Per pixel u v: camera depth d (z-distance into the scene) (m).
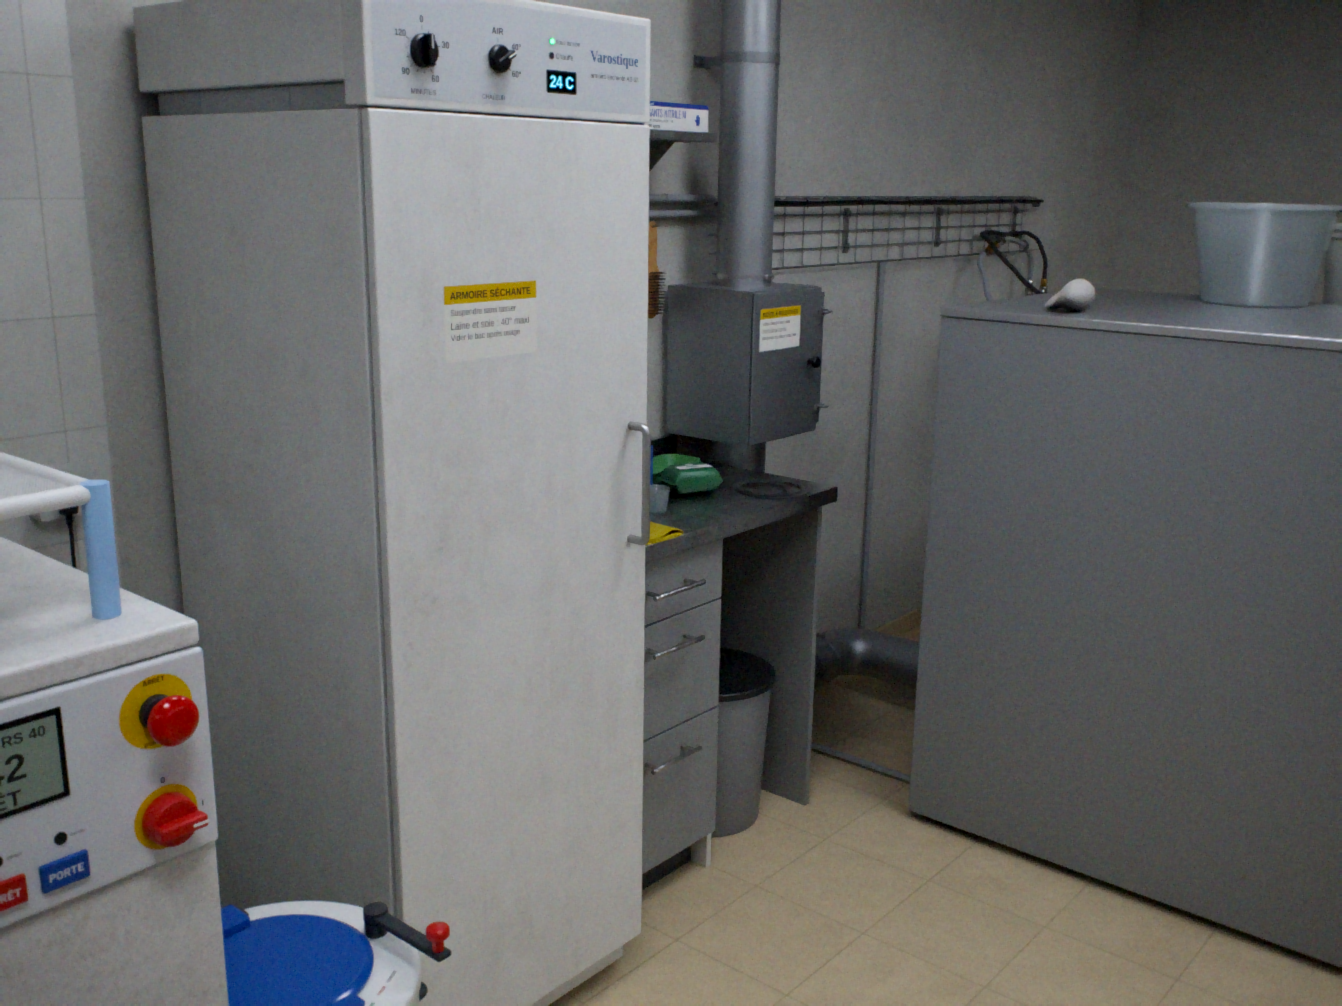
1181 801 2.898
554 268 2.160
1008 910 2.978
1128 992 2.682
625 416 2.365
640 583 2.484
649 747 2.846
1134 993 2.679
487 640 2.191
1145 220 5.638
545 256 2.139
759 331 3.255
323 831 2.264
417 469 2.007
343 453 2.014
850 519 4.370
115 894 1.006
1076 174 5.289
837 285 4.056
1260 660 2.727
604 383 2.305
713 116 3.447
